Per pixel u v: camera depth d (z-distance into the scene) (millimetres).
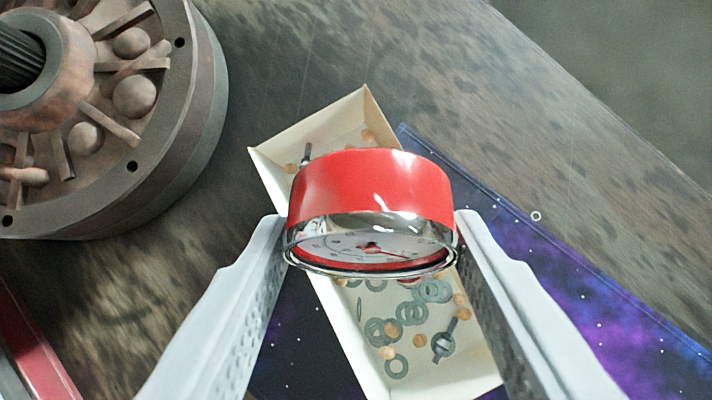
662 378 229
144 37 236
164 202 256
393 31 290
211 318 73
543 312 72
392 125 277
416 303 249
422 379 237
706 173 1112
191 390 58
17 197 222
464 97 275
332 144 276
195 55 231
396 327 242
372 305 254
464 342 244
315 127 259
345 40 292
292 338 256
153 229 282
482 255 93
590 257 247
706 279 238
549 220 254
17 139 233
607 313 239
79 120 231
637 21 1212
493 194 259
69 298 279
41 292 282
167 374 61
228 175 283
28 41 218
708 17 1191
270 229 110
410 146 271
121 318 273
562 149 261
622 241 247
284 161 273
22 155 227
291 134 255
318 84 288
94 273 281
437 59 282
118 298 275
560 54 1220
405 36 288
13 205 222
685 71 1169
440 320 248
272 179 257
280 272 107
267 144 252
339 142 276
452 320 242
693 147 1128
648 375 231
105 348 270
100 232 248
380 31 291
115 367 267
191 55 230
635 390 230
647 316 236
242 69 297
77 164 229
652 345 233
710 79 1157
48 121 225
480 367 225
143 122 229
